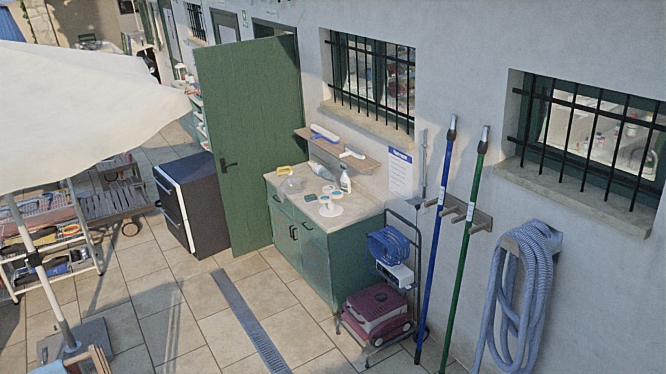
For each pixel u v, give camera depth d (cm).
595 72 194.5
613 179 216.0
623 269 209.0
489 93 245.9
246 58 402.4
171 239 508.8
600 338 230.0
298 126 453.5
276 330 379.4
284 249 447.0
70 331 358.0
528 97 240.4
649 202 202.8
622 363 223.3
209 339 374.9
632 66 181.4
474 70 250.2
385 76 325.2
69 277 458.3
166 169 461.4
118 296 428.4
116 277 453.9
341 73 375.4
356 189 395.7
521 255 223.2
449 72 266.5
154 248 495.1
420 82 290.3
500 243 231.2
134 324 395.0
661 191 189.9
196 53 379.2
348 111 375.2
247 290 425.7
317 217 361.4
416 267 354.4
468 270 302.4
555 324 252.2
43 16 842.5
